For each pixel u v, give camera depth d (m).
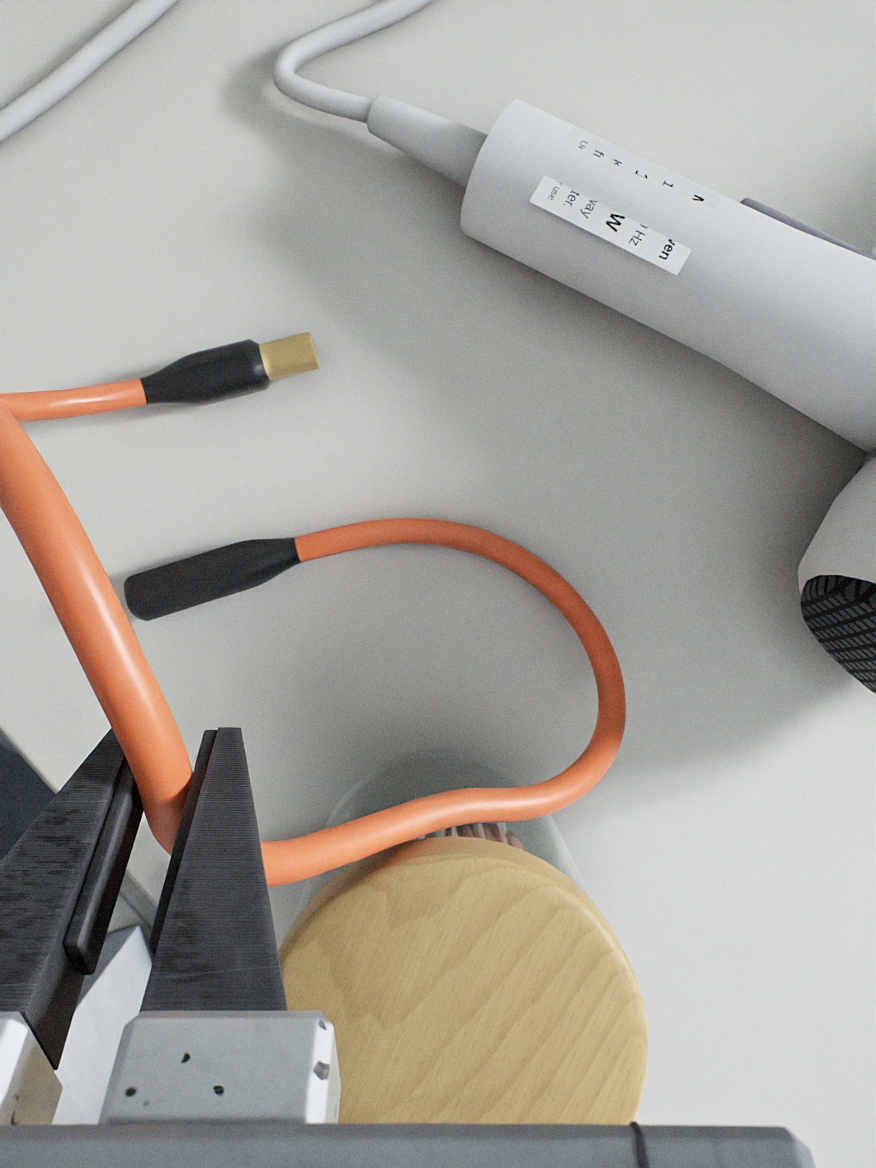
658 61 0.257
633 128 0.258
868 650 0.221
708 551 0.263
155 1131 0.068
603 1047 0.171
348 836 0.165
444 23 0.255
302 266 0.257
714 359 0.238
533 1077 0.170
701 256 0.218
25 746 0.260
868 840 0.268
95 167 0.254
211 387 0.244
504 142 0.224
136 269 0.255
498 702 0.263
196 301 0.256
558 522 0.262
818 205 0.260
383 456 0.260
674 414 0.261
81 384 0.256
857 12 0.258
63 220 0.254
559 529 0.262
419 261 0.258
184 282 0.256
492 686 0.263
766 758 0.266
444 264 0.258
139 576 0.249
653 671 0.264
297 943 0.169
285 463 0.259
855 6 0.258
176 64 0.253
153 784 0.117
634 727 0.265
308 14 0.254
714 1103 0.270
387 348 0.258
